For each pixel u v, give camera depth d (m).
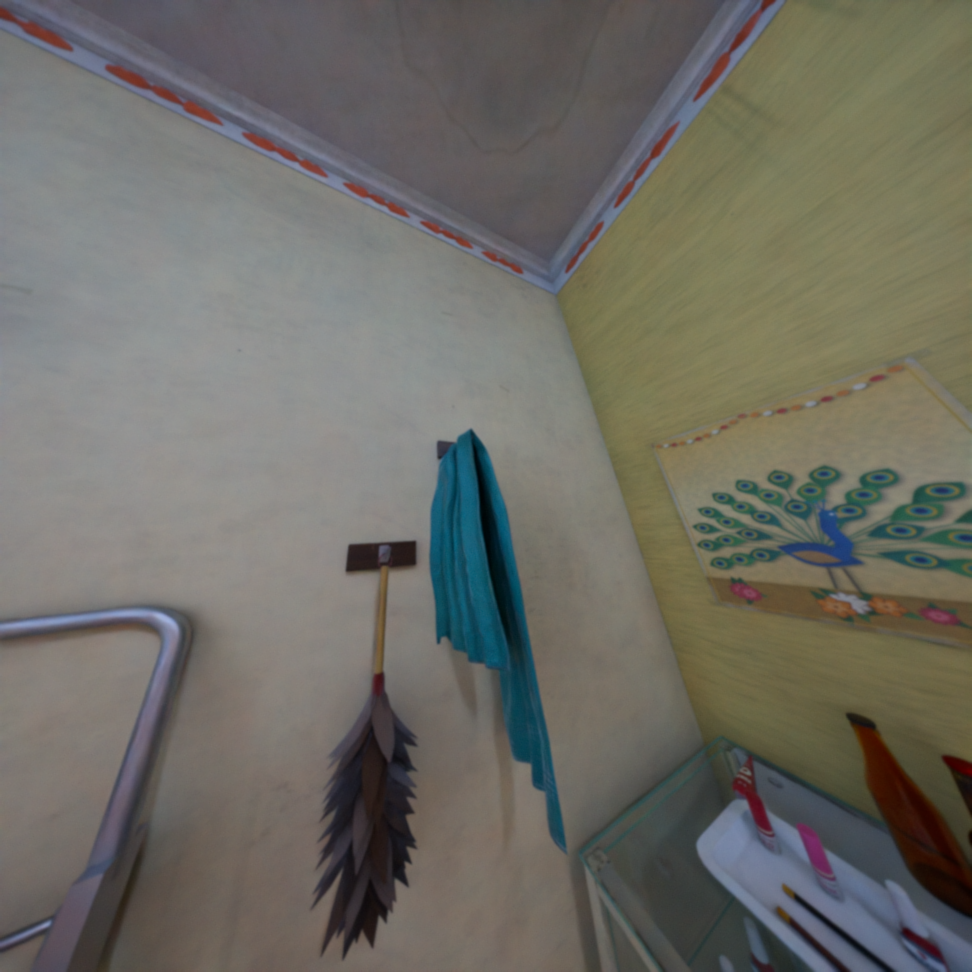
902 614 0.389
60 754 0.262
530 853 0.386
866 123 0.460
